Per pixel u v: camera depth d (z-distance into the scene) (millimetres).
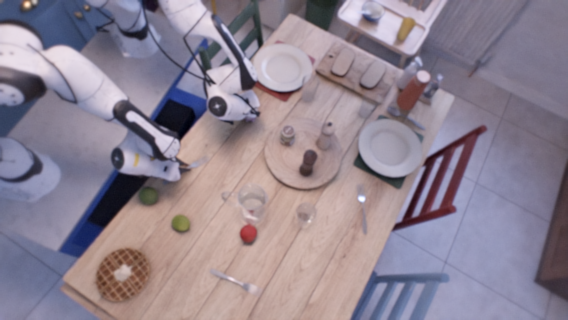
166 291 1173
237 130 1447
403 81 1556
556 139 2474
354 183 1389
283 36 1678
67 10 1773
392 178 1406
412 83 1428
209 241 1252
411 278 1263
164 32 1585
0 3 1492
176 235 1252
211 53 1467
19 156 1079
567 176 2257
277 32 1685
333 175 1357
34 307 1794
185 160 1374
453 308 1949
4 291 1814
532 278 2053
